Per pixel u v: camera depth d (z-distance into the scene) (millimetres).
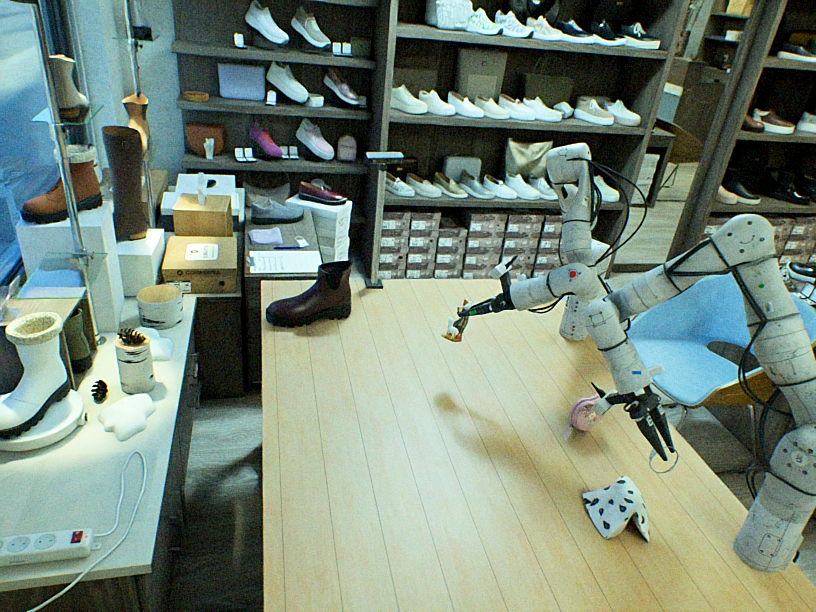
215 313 2528
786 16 4144
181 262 2468
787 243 4520
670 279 1239
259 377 2750
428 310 2104
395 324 1998
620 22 3706
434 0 3455
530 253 4085
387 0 3216
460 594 1150
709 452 2760
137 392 1892
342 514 1287
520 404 1687
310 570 1163
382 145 3490
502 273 1562
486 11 3708
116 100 3326
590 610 1150
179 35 3426
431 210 3837
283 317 1897
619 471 1491
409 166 3891
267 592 1114
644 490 1443
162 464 1661
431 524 1288
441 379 1752
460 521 1303
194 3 3367
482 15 3391
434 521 1296
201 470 2353
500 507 1349
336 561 1186
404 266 3938
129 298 2407
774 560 1255
